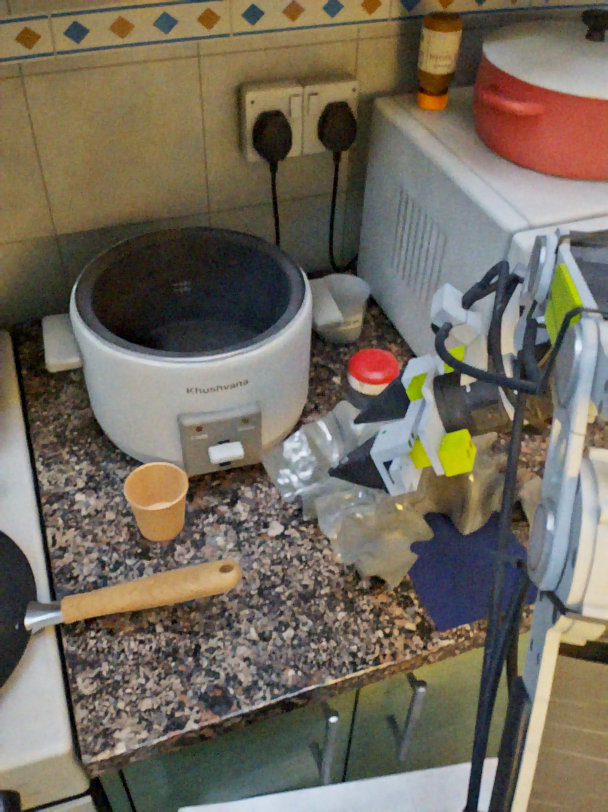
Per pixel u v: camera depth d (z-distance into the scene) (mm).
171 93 916
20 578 730
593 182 798
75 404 934
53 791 675
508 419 590
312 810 580
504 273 543
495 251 761
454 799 587
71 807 695
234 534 797
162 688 676
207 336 946
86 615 688
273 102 934
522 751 371
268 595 745
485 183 795
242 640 710
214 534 796
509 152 817
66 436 894
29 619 690
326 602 741
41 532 805
